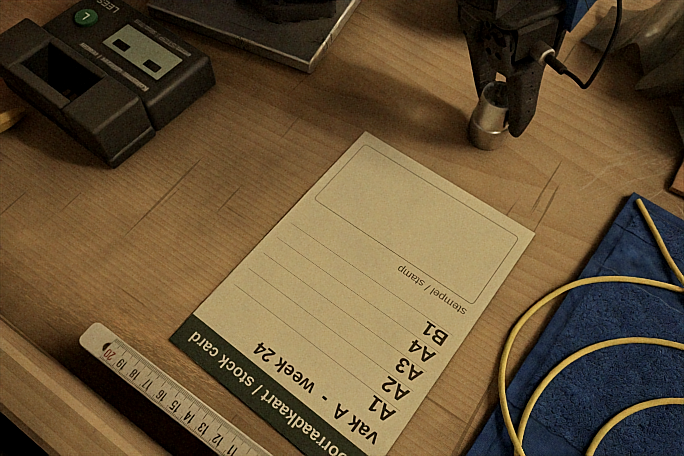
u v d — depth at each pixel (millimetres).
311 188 405
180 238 386
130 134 401
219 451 288
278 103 446
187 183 408
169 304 363
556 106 447
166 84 410
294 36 464
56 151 421
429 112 443
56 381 227
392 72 464
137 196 403
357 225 390
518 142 429
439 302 363
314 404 331
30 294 365
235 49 475
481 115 402
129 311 360
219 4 482
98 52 424
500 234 388
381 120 439
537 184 411
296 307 360
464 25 365
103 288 367
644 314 357
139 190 405
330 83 457
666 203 404
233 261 378
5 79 430
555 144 429
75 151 421
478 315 359
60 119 404
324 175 410
